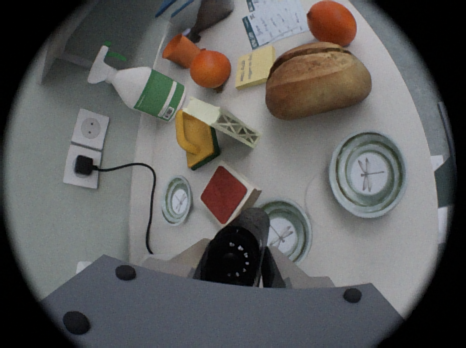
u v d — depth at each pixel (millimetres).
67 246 307
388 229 168
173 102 442
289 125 276
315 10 187
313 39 266
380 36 856
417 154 155
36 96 268
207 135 352
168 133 477
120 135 452
